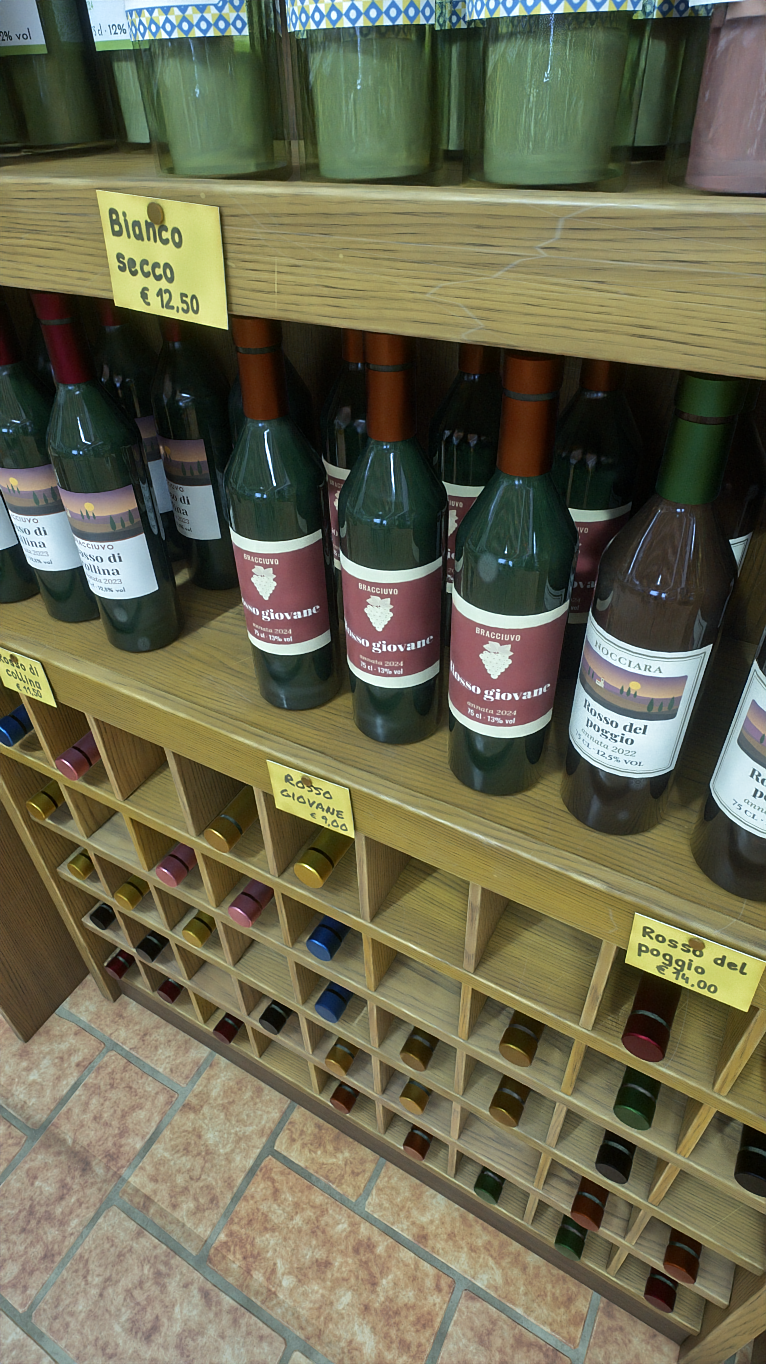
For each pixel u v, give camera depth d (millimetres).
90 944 1170
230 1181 1065
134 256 379
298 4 322
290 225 331
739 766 432
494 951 662
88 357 564
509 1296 956
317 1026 954
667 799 511
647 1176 742
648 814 505
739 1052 525
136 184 359
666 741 460
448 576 640
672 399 599
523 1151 873
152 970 1148
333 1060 909
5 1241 1020
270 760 589
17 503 662
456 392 563
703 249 261
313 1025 940
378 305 332
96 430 577
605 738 470
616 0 278
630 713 449
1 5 532
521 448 406
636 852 509
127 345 696
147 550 646
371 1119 1020
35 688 719
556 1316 940
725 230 255
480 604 453
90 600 732
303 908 805
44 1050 1217
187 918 984
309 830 760
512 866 511
